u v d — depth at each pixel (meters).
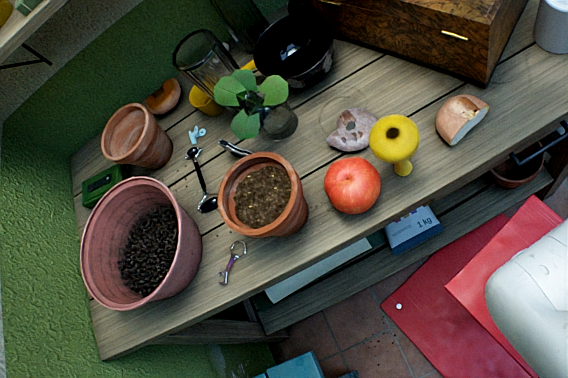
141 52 0.813
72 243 0.831
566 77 0.529
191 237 0.648
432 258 1.313
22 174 0.787
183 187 0.761
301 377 0.945
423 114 0.611
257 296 1.267
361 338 1.329
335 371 1.322
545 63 0.550
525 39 0.577
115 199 0.699
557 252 0.295
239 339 1.118
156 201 0.722
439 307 1.247
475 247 1.263
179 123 0.827
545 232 0.557
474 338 1.164
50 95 0.802
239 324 1.135
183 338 0.875
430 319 1.245
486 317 0.554
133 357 0.808
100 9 0.689
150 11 0.738
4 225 0.676
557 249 0.297
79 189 0.897
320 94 0.706
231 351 1.195
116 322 0.719
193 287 0.675
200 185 0.746
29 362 0.575
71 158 0.955
